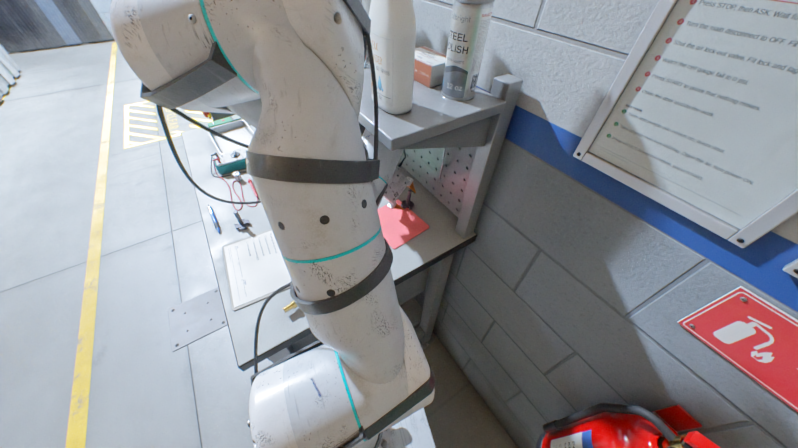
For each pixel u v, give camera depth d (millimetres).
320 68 214
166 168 2538
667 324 500
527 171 624
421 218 905
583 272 604
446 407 1319
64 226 2058
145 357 1456
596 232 544
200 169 1068
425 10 692
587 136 480
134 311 1623
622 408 524
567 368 763
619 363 617
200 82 225
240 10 195
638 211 469
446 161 793
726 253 396
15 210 2164
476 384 1335
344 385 308
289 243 244
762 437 446
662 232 452
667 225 442
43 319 1587
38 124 3044
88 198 2262
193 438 1233
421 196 976
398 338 314
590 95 462
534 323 805
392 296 303
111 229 2043
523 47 524
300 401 297
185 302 1660
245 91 243
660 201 429
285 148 211
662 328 510
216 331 1550
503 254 802
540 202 627
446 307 1280
